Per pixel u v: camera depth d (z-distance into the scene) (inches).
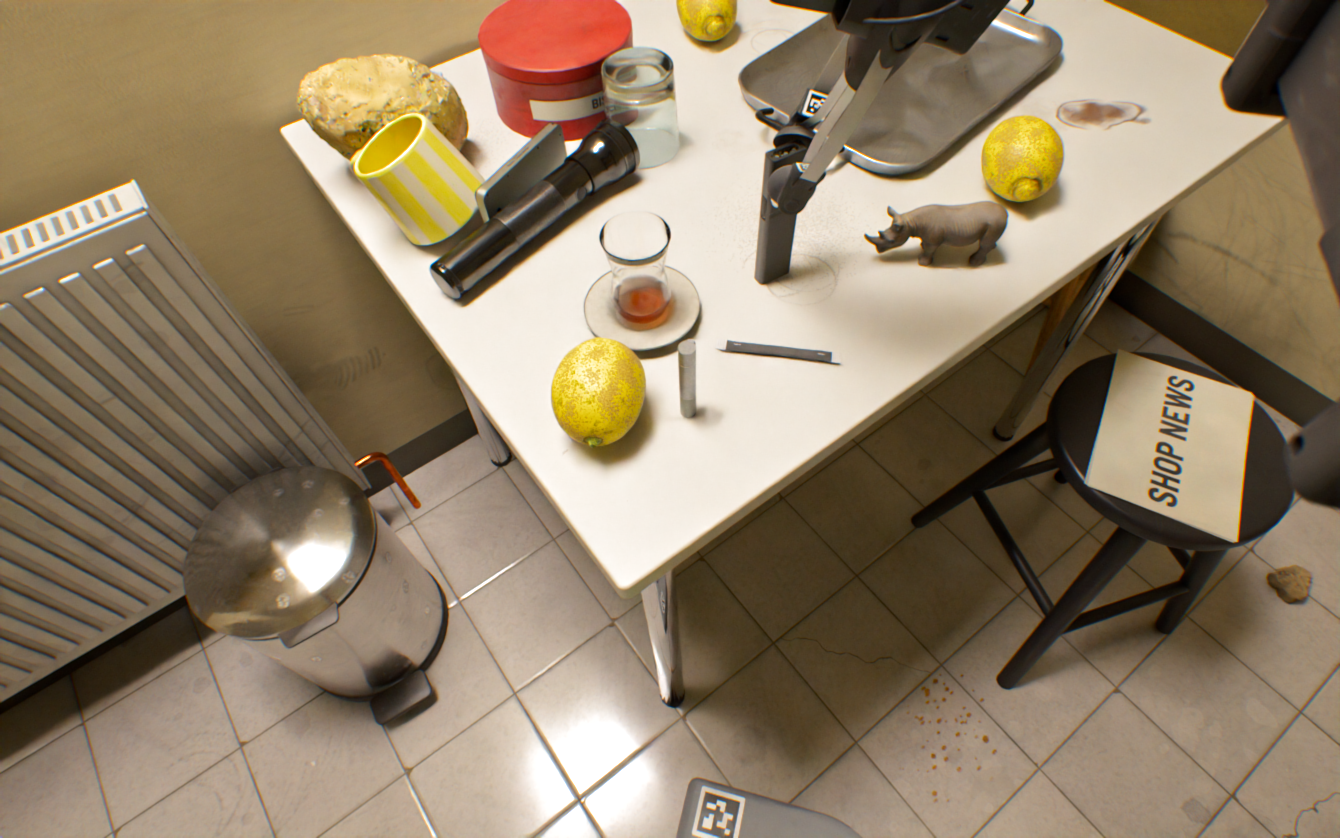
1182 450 35.96
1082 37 35.91
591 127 32.19
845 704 46.65
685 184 30.57
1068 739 45.17
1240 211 52.60
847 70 18.55
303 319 41.73
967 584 50.83
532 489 55.91
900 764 44.64
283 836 43.37
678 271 27.02
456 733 46.30
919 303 26.56
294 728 46.73
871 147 31.42
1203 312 58.69
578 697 47.32
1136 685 46.82
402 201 26.46
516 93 30.92
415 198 26.41
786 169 22.41
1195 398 37.64
